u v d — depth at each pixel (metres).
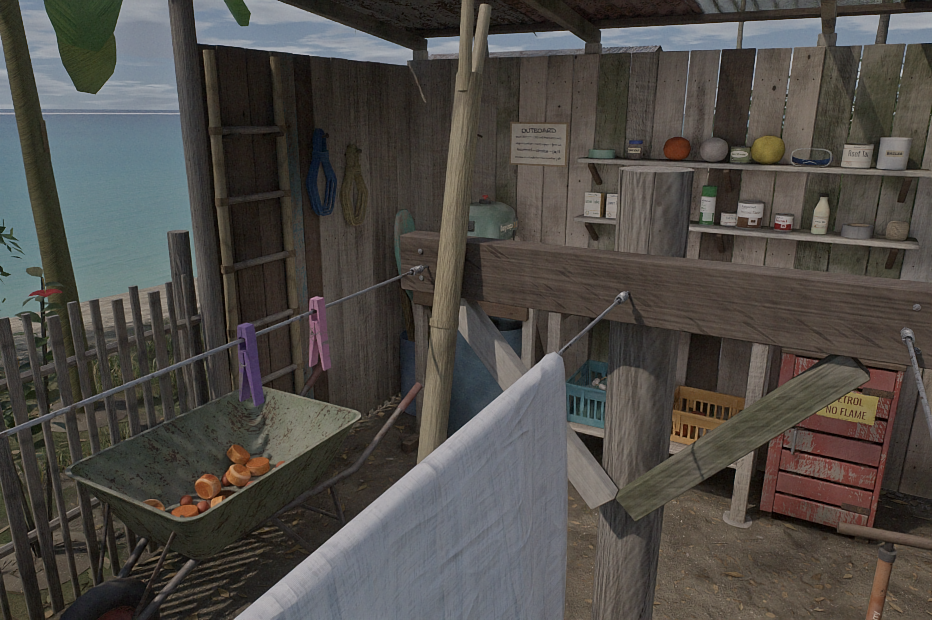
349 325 3.725
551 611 0.549
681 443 3.219
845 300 0.633
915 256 2.935
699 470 0.753
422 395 3.707
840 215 3.033
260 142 2.965
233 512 2.164
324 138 3.224
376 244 3.844
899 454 3.157
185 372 2.921
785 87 3.013
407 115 3.938
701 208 3.188
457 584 0.399
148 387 2.665
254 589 2.614
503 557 0.441
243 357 0.593
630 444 0.828
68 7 2.532
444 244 0.792
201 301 2.757
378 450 3.691
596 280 0.746
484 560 0.425
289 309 3.217
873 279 0.642
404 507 0.348
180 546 2.163
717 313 0.692
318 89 3.244
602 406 3.323
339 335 3.658
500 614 0.442
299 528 2.997
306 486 2.575
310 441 2.752
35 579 2.366
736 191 3.216
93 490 2.212
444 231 0.792
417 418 3.765
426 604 0.376
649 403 0.809
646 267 0.716
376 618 0.329
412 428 3.949
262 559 2.789
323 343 0.676
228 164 2.828
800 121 3.017
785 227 3.034
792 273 0.665
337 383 3.702
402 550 0.350
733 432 0.724
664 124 3.297
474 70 0.786
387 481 3.383
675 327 0.717
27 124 3.613
